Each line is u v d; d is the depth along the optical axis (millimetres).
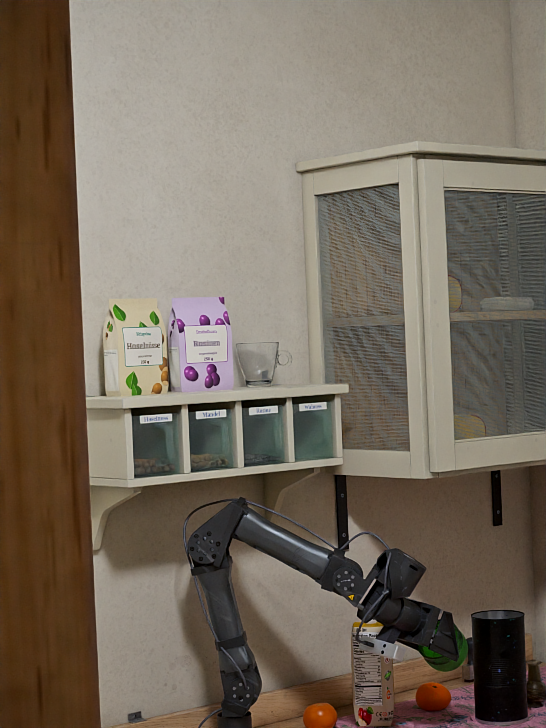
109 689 2811
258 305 3049
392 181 2926
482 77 3470
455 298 2935
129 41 2867
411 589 2746
